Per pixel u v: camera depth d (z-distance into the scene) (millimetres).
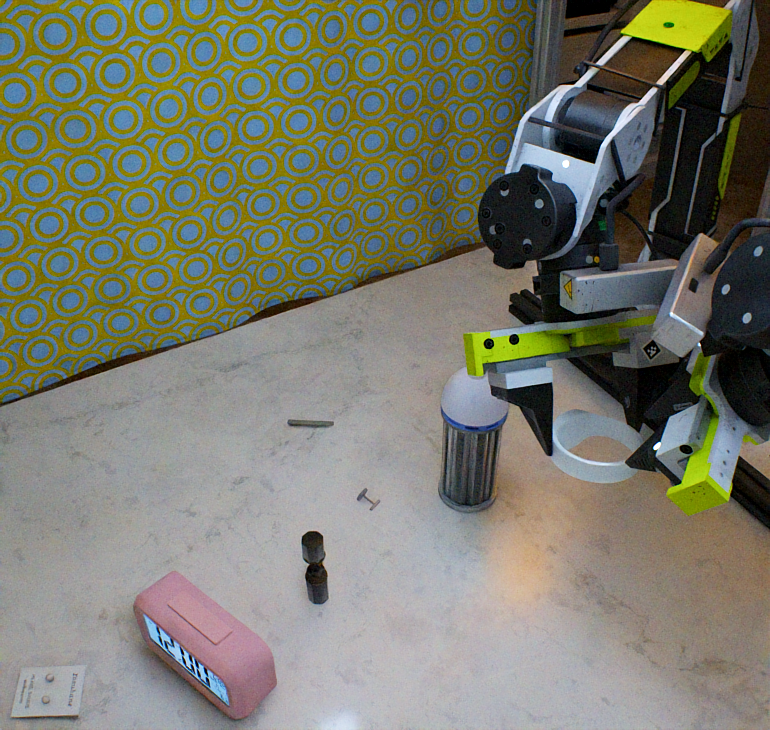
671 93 596
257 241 1080
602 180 557
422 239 1206
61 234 926
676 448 498
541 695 675
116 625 735
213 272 1048
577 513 838
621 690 675
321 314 1133
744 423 502
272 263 1112
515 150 581
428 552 802
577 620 734
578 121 576
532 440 927
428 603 754
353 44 985
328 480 883
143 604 670
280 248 1103
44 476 889
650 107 586
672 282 503
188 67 891
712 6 643
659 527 820
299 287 1153
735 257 445
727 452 482
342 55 983
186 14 859
